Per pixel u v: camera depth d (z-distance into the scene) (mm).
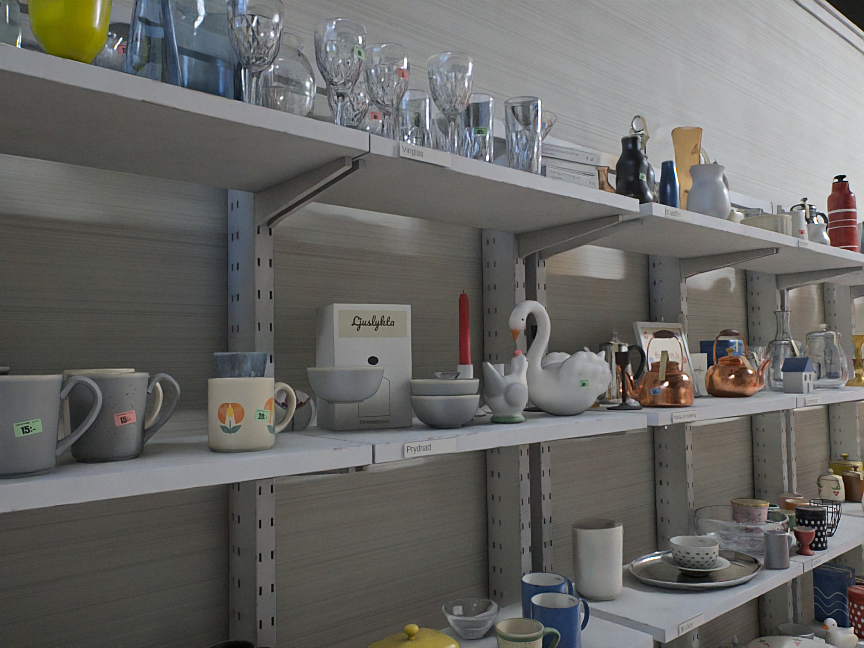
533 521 1510
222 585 1129
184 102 732
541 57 1716
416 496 1398
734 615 2210
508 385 1114
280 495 1204
